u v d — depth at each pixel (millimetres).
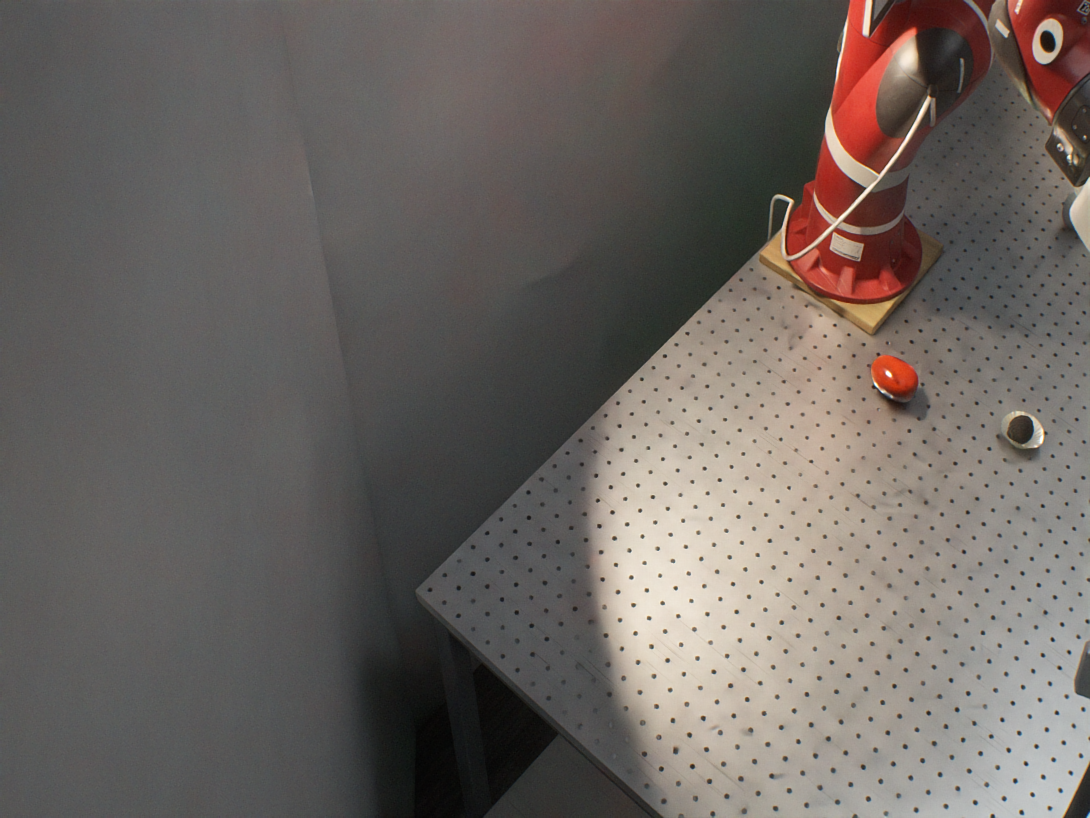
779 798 1448
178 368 968
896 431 1751
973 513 1664
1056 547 1624
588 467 1742
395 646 2132
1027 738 1468
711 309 1902
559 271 2062
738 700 1526
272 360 1306
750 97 2293
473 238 1856
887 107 1668
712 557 1648
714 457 1741
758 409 1786
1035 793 1425
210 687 1007
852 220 1825
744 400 1797
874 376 1774
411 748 2262
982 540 1638
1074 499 1667
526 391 2138
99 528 776
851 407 1780
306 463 1460
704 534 1669
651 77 2026
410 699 2276
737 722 1509
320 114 1524
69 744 699
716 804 1449
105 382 800
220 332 1100
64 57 737
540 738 2322
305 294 1500
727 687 1537
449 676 1742
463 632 1601
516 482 2238
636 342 2352
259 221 1270
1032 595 1584
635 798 1475
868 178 1752
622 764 1486
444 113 1693
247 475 1175
